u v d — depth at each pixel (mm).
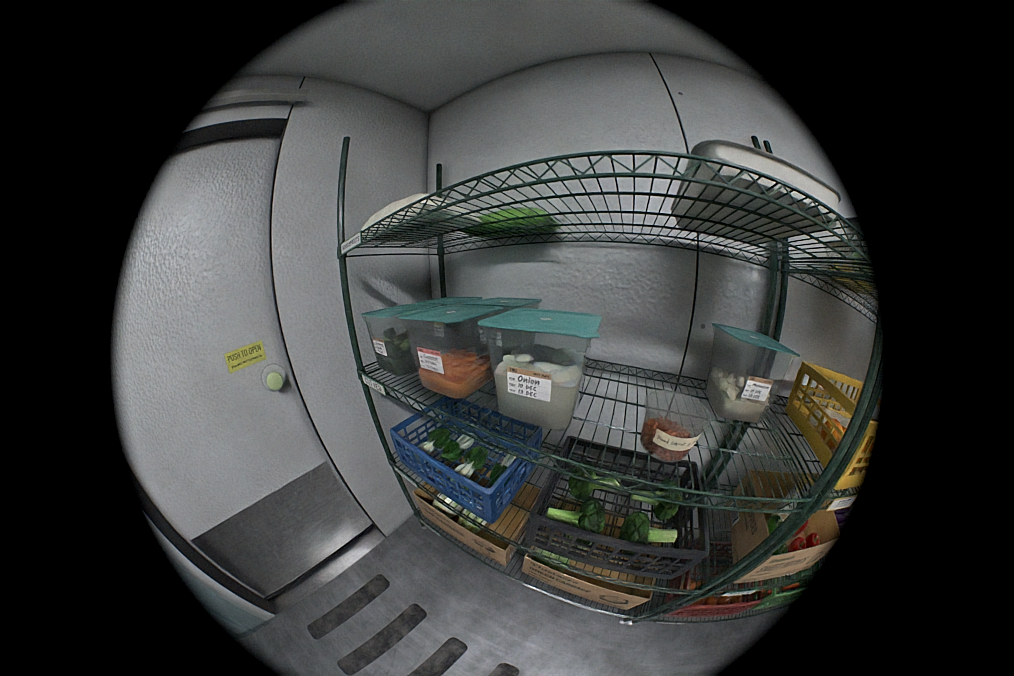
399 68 301
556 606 575
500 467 703
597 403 737
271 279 446
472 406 898
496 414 834
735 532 274
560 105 422
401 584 664
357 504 877
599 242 569
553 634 436
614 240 542
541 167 563
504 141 578
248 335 442
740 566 129
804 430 156
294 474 602
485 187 691
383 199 679
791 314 259
